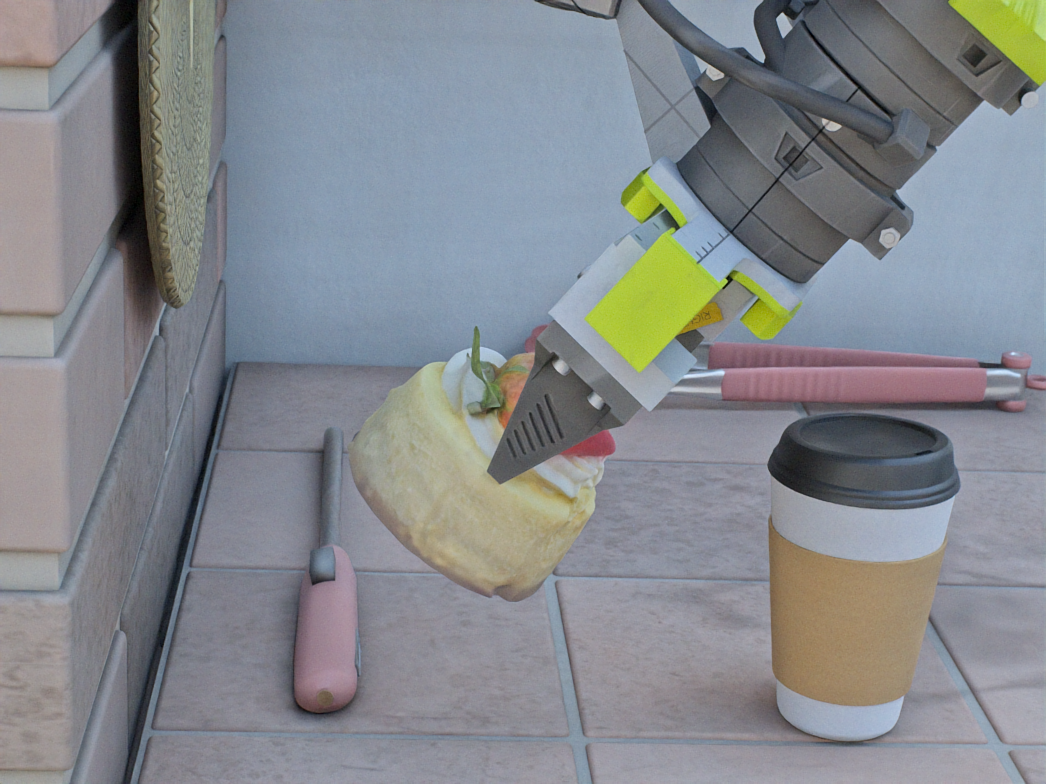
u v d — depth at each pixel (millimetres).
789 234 608
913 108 592
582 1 612
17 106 510
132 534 688
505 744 710
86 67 572
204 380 972
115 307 624
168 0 625
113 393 625
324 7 1058
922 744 731
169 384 801
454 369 660
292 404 1042
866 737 724
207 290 970
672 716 737
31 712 557
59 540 544
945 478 695
